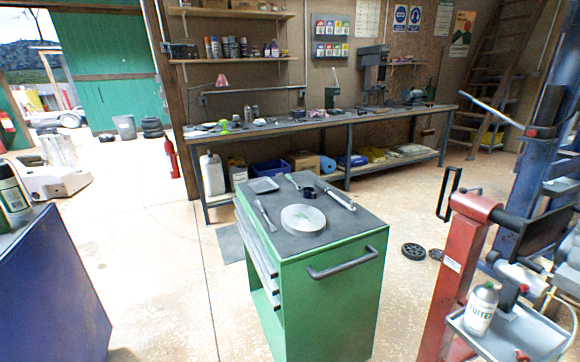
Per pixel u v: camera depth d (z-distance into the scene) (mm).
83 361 1021
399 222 2383
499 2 3678
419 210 2568
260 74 2770
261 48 2681
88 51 5614
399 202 2736
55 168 3115
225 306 1593
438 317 1011
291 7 2660
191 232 2359
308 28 2807
